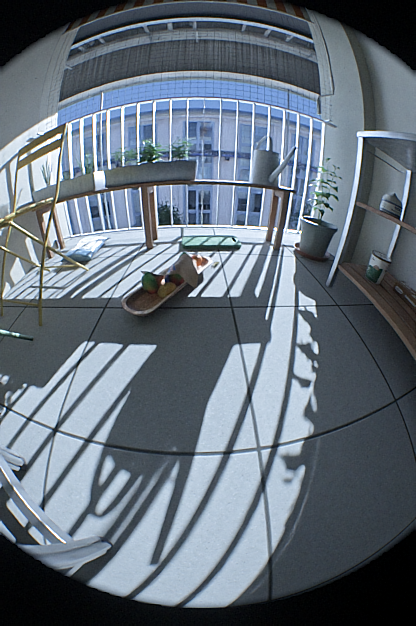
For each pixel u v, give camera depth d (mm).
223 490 255
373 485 171
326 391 432
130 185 912
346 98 512
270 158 858
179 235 1383
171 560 98
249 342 588
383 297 571
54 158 965
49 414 339
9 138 411
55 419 334
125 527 157
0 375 377
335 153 918
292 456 305
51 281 870
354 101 469
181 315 684
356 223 972
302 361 522
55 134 447
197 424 383
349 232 674
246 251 1162
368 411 353
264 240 1353
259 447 333
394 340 553
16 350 480
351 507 147
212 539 154
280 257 1117
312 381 464
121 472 269
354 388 424
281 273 952
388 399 362
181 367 512
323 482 233
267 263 1038
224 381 479
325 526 130
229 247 1176
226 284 851
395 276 742
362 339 577
